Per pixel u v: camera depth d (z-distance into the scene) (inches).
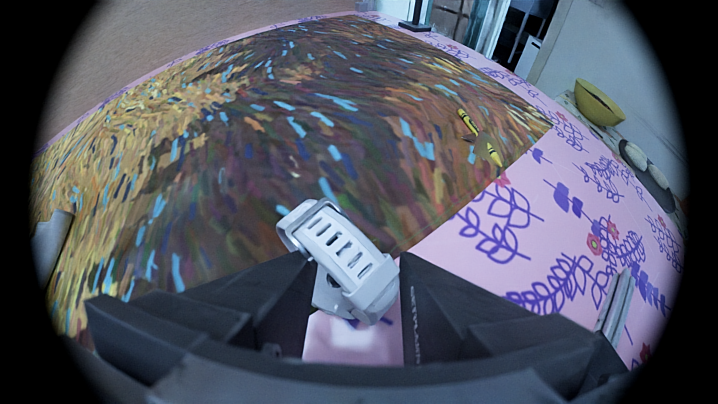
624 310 4.38
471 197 7.69
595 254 6.46
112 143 9.01
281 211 7.08
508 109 11.37
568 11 20.73
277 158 8.32
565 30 23.20
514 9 126.85
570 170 9.03
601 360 3.49
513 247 6.68
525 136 10.06
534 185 8.25
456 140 9.33
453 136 9.47
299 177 7.85
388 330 5.34
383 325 5.41
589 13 18.22
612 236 6.93
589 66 23.08
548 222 7.26
